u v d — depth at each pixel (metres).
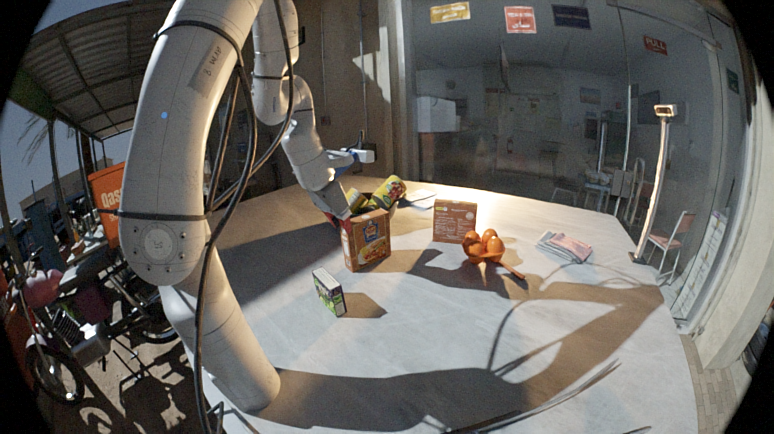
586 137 4.421
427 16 2.676
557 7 0.823
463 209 0.644
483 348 0.343
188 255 0.153
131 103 2.547
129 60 1.293
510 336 0.356
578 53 2.885
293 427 0.222
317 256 0.661
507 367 0.298
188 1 0.090
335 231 0.815
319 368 0.324
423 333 0.391
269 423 0.220
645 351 0.212
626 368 0.207
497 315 0.410
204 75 0.130
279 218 0.959
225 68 0.149
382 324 0.418
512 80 5.049
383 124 1.725
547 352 0.304
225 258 0.648
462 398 0.263
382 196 0.763
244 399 0.222
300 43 1.849
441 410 0.250
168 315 0.163
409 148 1.780
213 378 0.195
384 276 0.563
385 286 0.526
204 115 0.145
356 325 0.417
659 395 0.120
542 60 3.938
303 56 1.921
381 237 0.614
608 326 0.306
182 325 0.163
